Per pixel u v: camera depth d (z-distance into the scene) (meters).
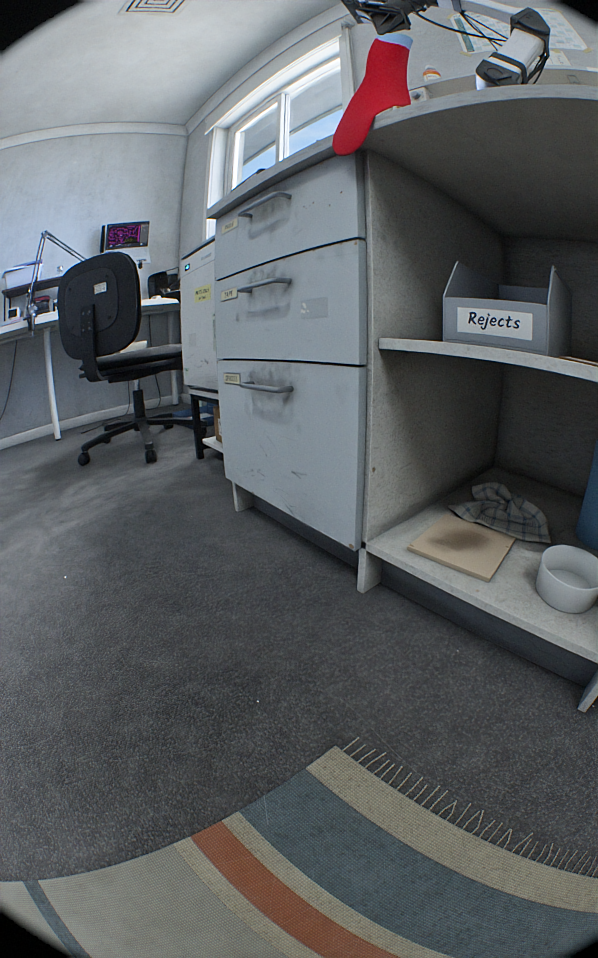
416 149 0.354
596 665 0.363
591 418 0.692
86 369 1.115
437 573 0.523
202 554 0.773
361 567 0.638
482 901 0.126
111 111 1.113
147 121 1.432
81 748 0.302
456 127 0.268
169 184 1.914
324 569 0.728
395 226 0.453
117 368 1.236
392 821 0.257
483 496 0.696
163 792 0.278
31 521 0.873
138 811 0.242
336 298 0.493
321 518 0.659
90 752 0.301
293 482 0.696
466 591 0.478
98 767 0.284
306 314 0.549
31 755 0.255
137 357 1.209
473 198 0.507
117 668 0.454
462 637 0.531
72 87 0.620
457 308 0.417
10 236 1.268
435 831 0.235
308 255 0.506
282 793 0.298
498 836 0.208
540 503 0.726
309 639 0.549
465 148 0.320
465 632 0.541
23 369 1.727
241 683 0.460
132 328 1.095
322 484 0.632
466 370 0.700
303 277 0.529
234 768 0.328
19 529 0.822
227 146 1.607
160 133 1.615
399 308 0.509
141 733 0.354
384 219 0.435
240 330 0.705
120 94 0.951
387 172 0.408
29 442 1.832
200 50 0.745
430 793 0.288
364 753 0.354
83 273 0.974
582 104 0.114
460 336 0.428
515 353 0.353
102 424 2.067
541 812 0.218
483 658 0.482
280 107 1.191
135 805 0.249
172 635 0.540
